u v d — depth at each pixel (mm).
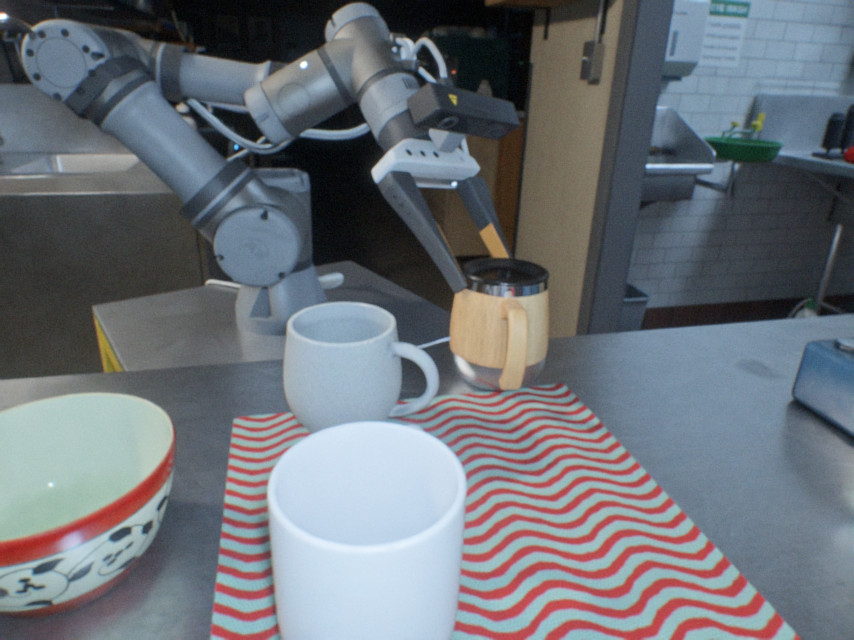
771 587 326
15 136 1666
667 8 1624
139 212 1427
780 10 2379
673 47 2190
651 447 448
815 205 2797
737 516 380
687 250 2713
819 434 473
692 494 399
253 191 618
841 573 337
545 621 300
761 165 2637
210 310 843
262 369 543
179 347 729
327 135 642
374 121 557
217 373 533
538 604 309
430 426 463
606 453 438
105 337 778
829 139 2297
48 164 1640
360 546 210
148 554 333
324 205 5317
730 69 2424
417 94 477
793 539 362
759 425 483
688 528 366
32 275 1421
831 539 363
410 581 219
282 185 720
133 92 566
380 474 294
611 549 348
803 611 312
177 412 471
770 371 575
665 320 2836
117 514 277
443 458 268
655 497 393
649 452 442
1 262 1394
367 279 992
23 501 347
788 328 679
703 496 397
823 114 2557
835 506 392
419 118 479
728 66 2414
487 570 330
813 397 498
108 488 365
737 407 508
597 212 1863
